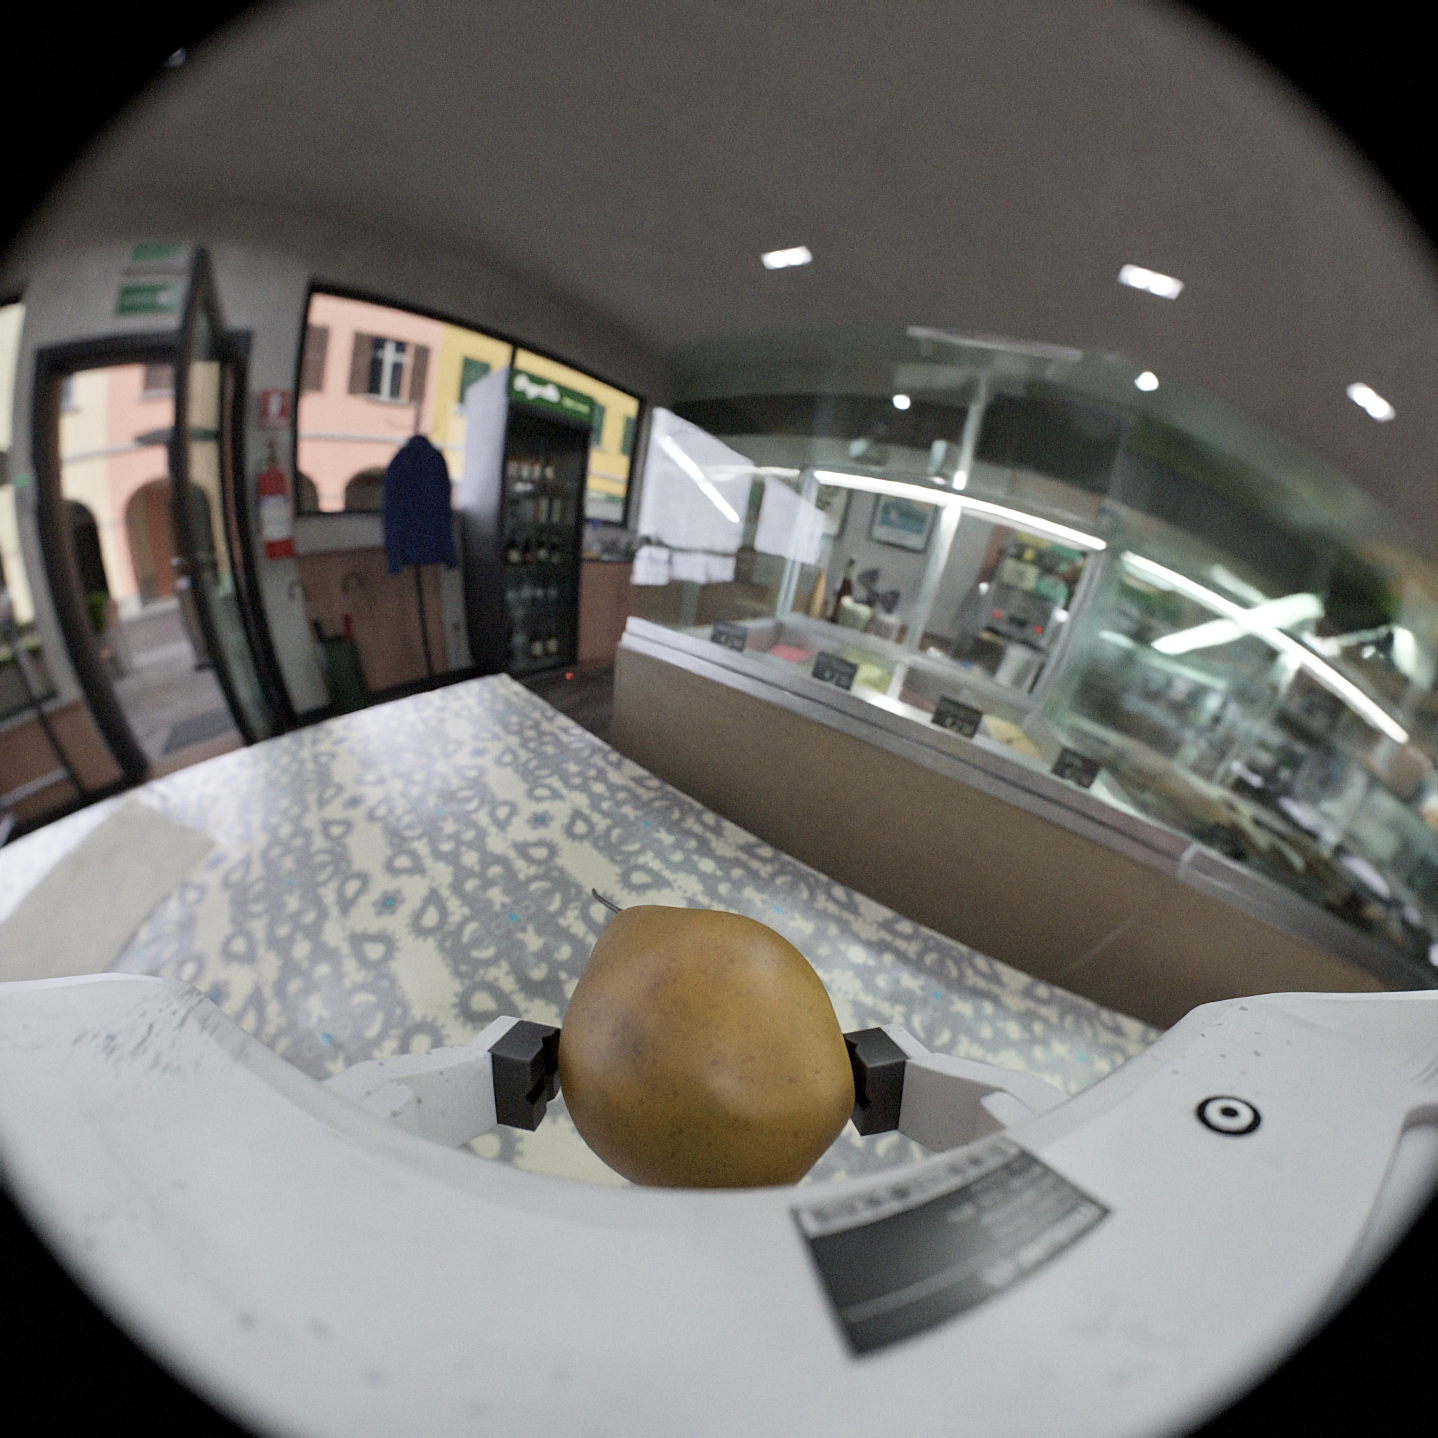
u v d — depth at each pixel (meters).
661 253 1.021
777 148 0.393
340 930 0.177
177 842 0.138
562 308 1.447
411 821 0.298
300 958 0.143
